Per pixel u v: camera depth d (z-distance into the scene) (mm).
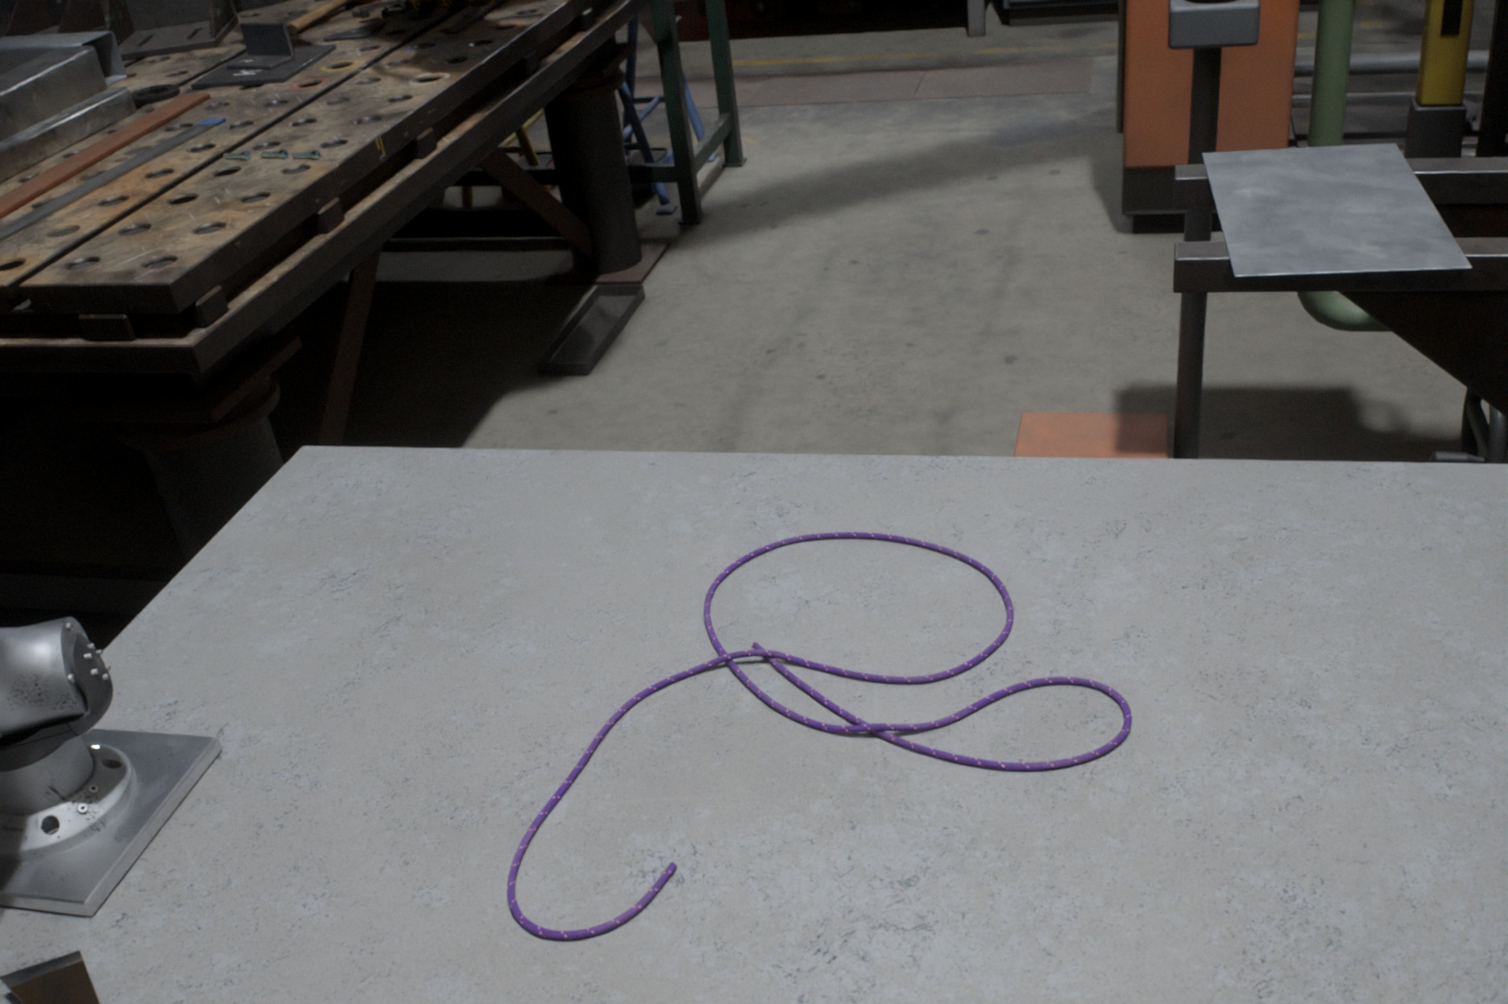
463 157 2728
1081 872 849
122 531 3017
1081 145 4450
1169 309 3395
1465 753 900
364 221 2394
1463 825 850
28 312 2025
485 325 3749
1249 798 886
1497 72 1933
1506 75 1941
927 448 2958
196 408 2143
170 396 2175
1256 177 1517
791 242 4027
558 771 973
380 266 4197
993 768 929
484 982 827
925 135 4703
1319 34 2150
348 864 920
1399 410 2887
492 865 905
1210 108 2240
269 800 981
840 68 5504
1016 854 866
